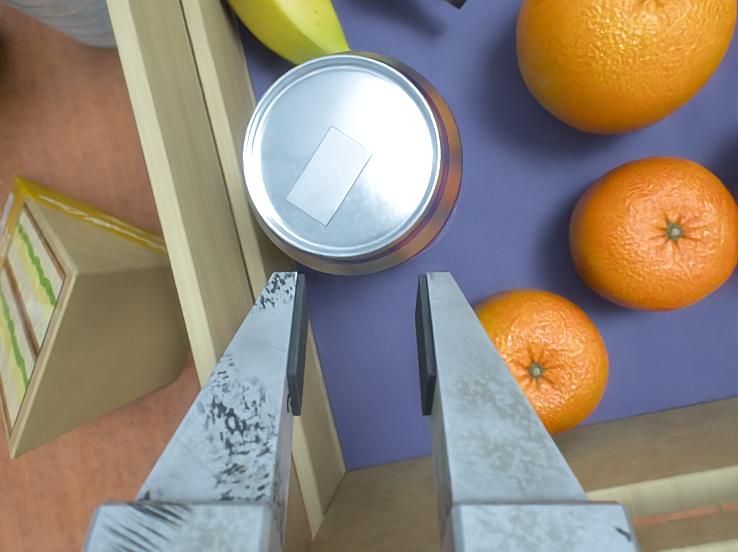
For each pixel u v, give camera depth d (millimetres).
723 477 207
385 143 169
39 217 253
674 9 202
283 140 173
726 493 207
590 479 223
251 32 270
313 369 287
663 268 229
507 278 282
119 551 104
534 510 109
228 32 282
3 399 224
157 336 271
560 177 277
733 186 266
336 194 170
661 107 223
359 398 294
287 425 141
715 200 228
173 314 278
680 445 234
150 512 109
